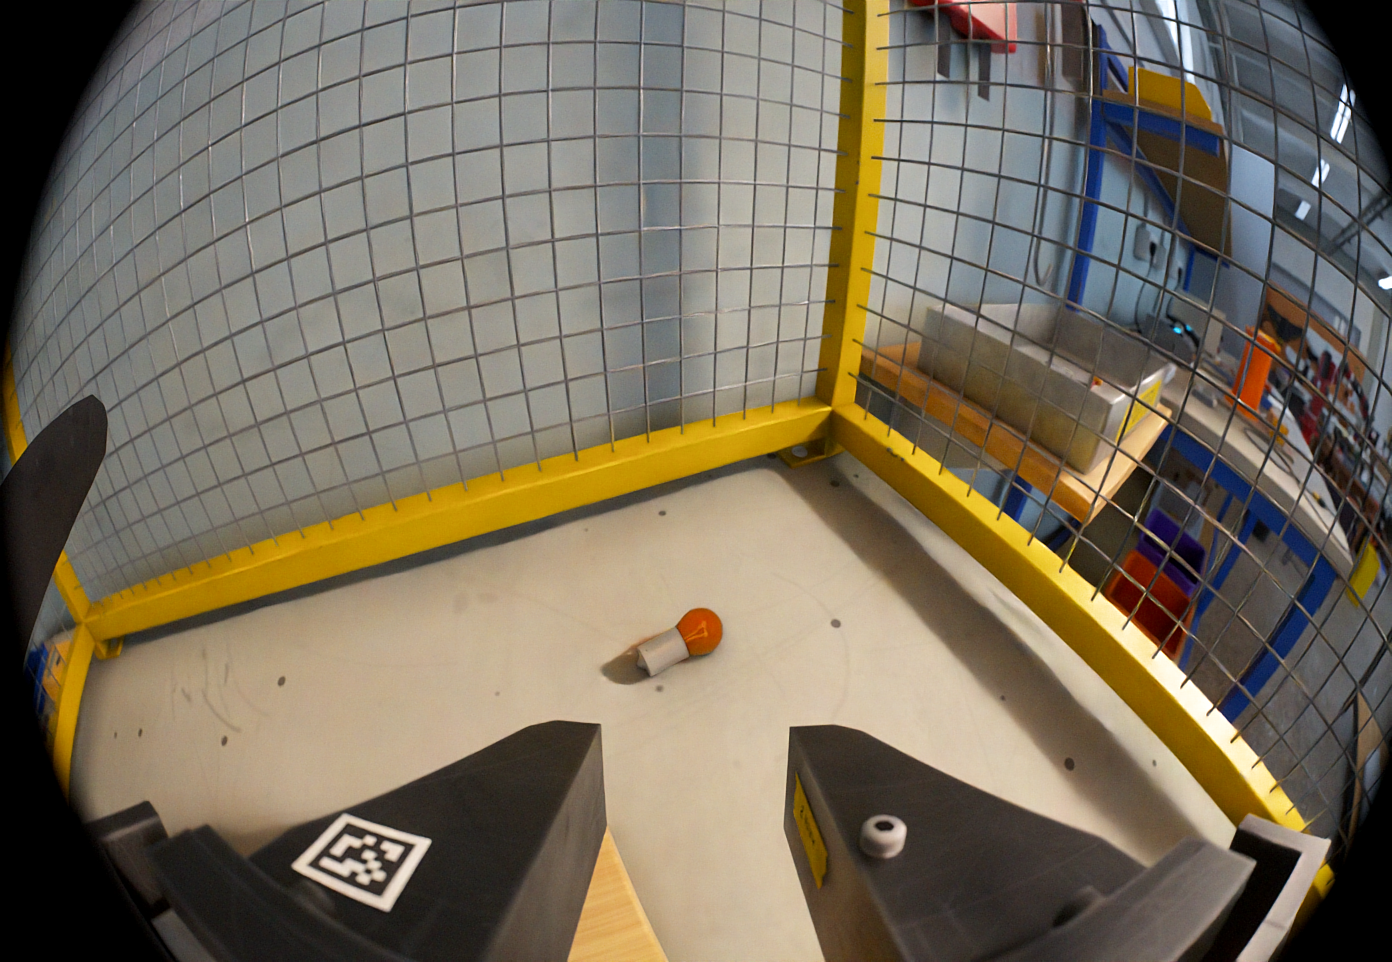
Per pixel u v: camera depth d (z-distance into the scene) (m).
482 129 0.220
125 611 0.105
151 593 0.128
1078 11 0.275
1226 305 1.160
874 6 0.206
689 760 0.181
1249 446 0.361
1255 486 0.096
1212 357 0.914
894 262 0.430
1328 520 0.200
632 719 0.197
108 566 0.120
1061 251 0.591
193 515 0.193
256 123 0.126
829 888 0.050
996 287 0.536
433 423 0.294
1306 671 0.604
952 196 0.425
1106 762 0.152
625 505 0.326
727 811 0.162
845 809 0.056
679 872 0.140
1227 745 0.094
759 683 0.216
